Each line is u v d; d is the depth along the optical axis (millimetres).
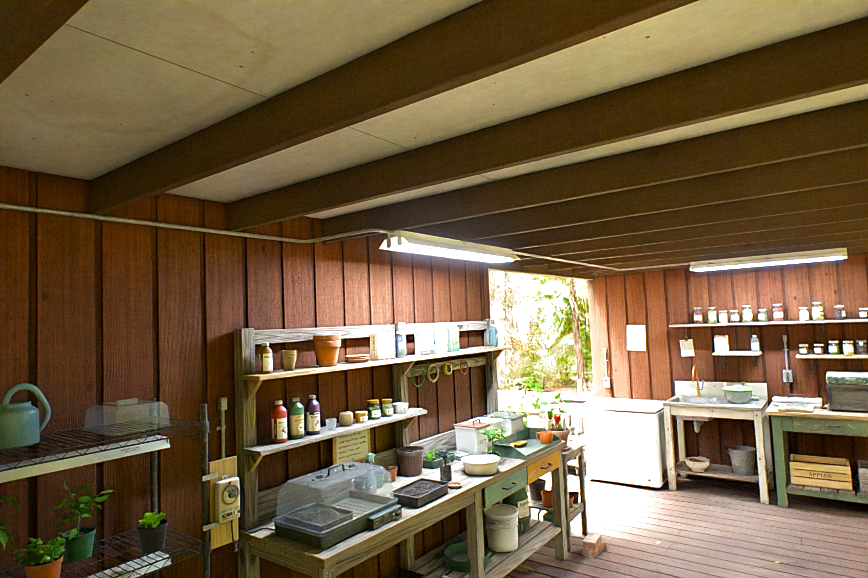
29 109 1487
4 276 1933
